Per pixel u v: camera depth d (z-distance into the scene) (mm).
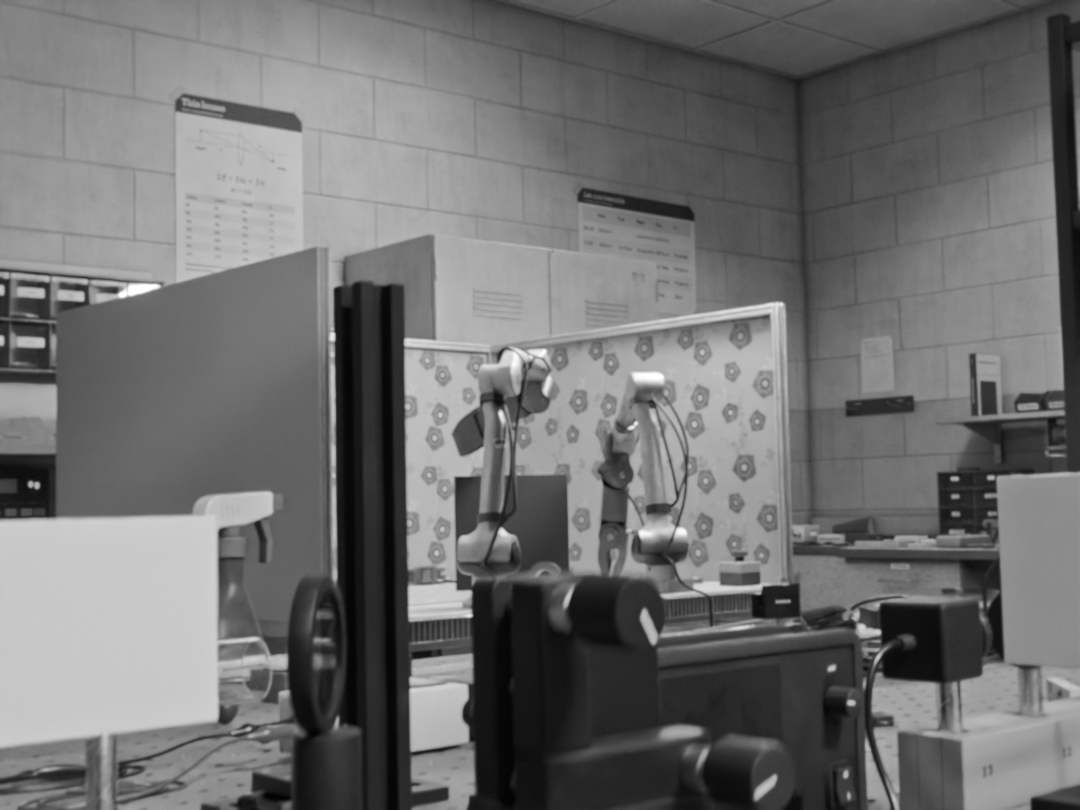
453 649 4111
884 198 5666
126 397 2998
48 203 3935
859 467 5724
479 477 3308
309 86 4492
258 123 4366
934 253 5483
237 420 2674
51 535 466
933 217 5491
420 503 3919
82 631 470
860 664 687
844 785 668
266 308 2612
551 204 5100
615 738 292
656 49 5490
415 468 3916
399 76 4714
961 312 5386
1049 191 5124
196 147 4228
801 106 5999
